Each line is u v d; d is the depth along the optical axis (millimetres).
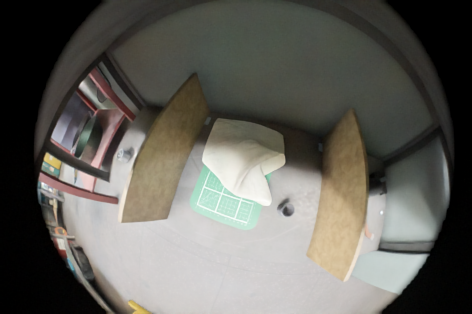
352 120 195
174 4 68
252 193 263
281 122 367
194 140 337
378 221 216
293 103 282
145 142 166
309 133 355
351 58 114
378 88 125
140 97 373
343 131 230
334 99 219
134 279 199
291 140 344
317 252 182
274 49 167
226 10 102
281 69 205
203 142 344
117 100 301
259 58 194
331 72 165
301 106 282
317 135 365
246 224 256
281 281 273
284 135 351
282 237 243
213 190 289
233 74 247
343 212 167
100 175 253
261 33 141
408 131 129
